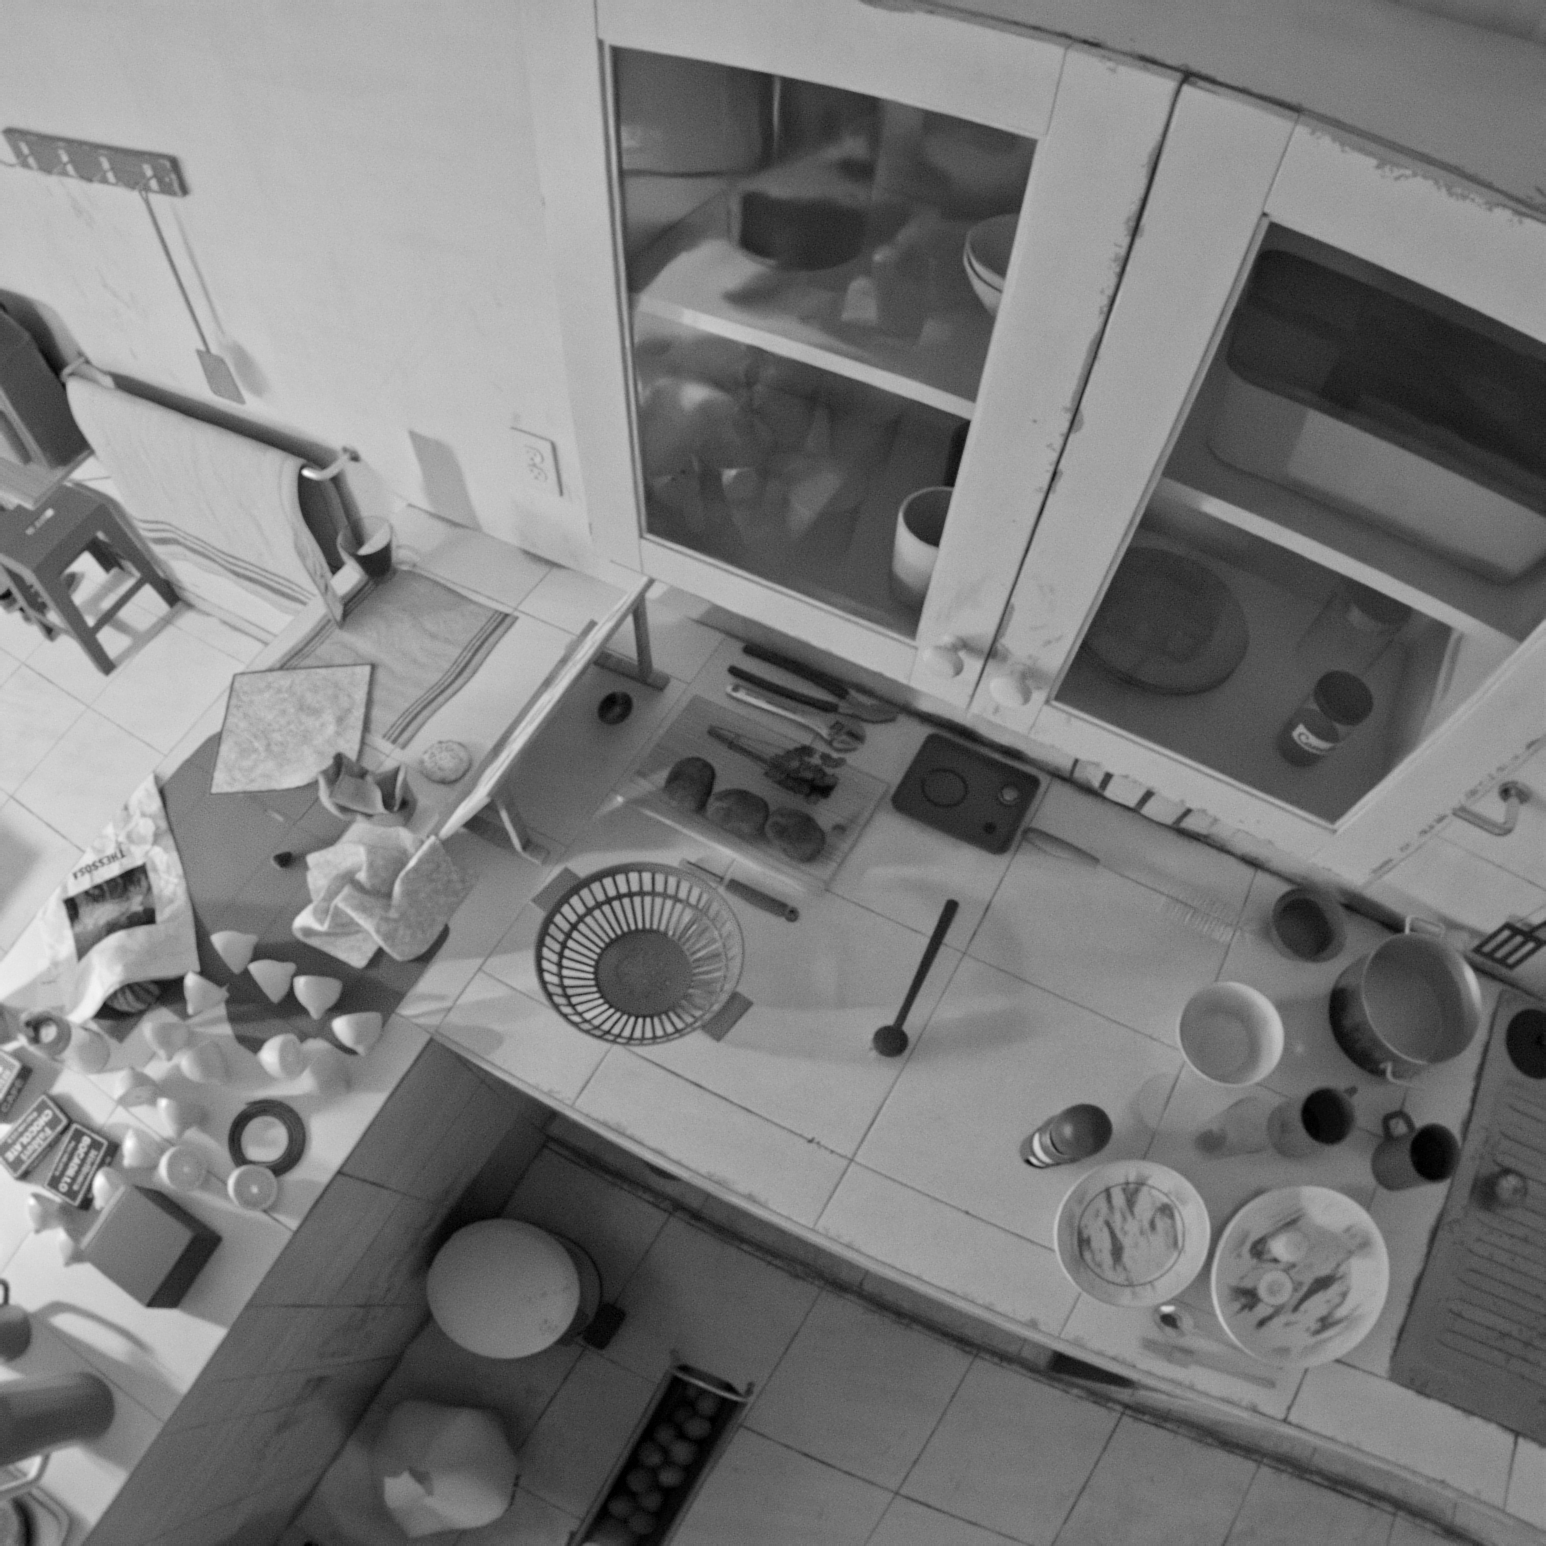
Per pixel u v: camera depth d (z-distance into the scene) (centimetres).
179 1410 101.1
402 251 118.9
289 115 105.1
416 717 149.4
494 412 139.2
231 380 163.7
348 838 139.5
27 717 252.7
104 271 151.8
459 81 92.3
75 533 230.1
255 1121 119.3
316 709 149.3
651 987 129.8
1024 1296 112.2
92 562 280.6
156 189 124.2
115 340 170.4
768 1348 186.3
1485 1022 129.4
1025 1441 176.7
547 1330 154.8
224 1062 120.3
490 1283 156.9
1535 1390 103.3
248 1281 109.1
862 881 138.9
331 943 131.0
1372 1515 165.7
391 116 99.9
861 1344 187.1
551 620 158.9
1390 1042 127.8
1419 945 128.1
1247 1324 107.2
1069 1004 130.9
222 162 116.8
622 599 145.8
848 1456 175.3
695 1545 165.1
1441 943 125.4
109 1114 118.0
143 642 265.9
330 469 162.8
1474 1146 119.9
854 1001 130.5
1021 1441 176.7
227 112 108.2
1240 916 131.4
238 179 118.7
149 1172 114.7
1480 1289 110.1
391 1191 137.7
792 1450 175.8
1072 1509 169.0
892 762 148.1
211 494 179.0
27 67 114.9
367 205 114.0
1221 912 134.2
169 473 180.9
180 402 179.0
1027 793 145.7
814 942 134.4
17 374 172.8
